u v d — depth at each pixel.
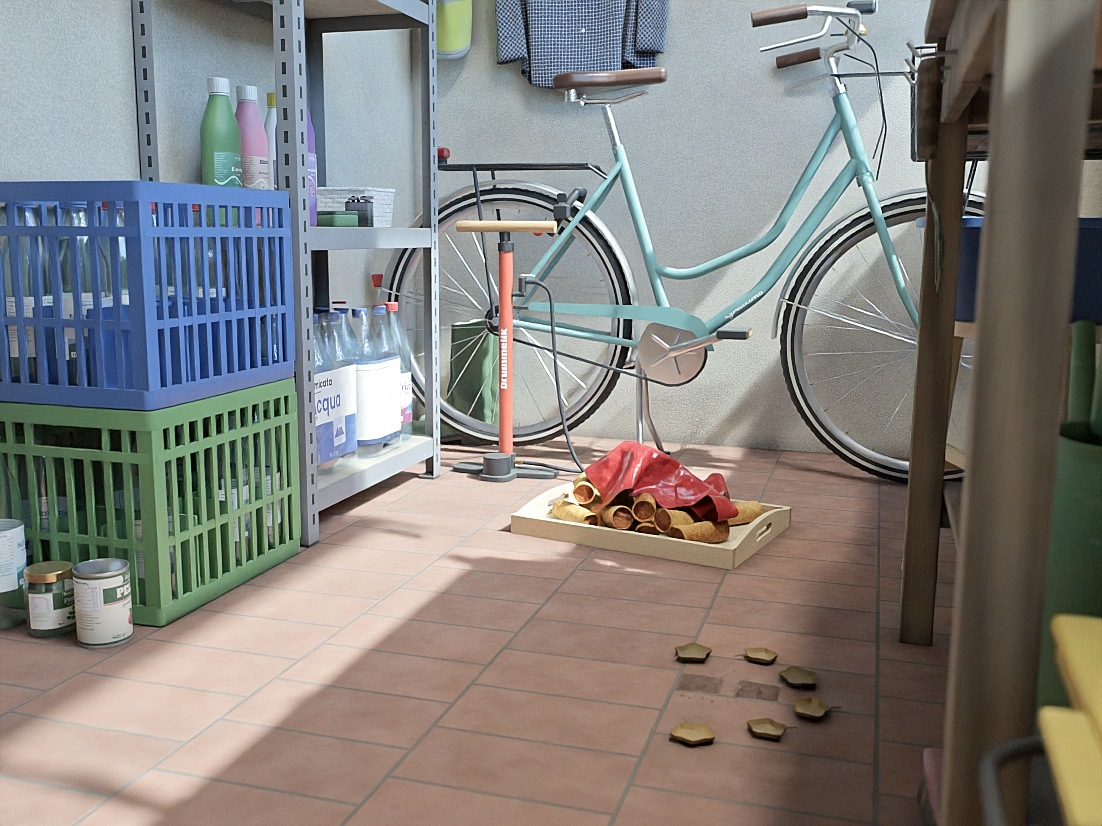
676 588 1.751
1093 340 1.007
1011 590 0.611
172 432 1.557
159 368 1.521
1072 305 1.514
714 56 2.775
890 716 1.291
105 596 1.472
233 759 1.174
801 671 1.406
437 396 2.498
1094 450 0.710
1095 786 0.401
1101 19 0.768
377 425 2.260
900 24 2.633
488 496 2.351
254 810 1.071
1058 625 0.563
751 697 1.341
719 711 1.301
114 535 1.561
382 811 1.071
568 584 1.767
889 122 2.675
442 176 3.046
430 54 2.352
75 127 1.782
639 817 1.064
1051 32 0.561
